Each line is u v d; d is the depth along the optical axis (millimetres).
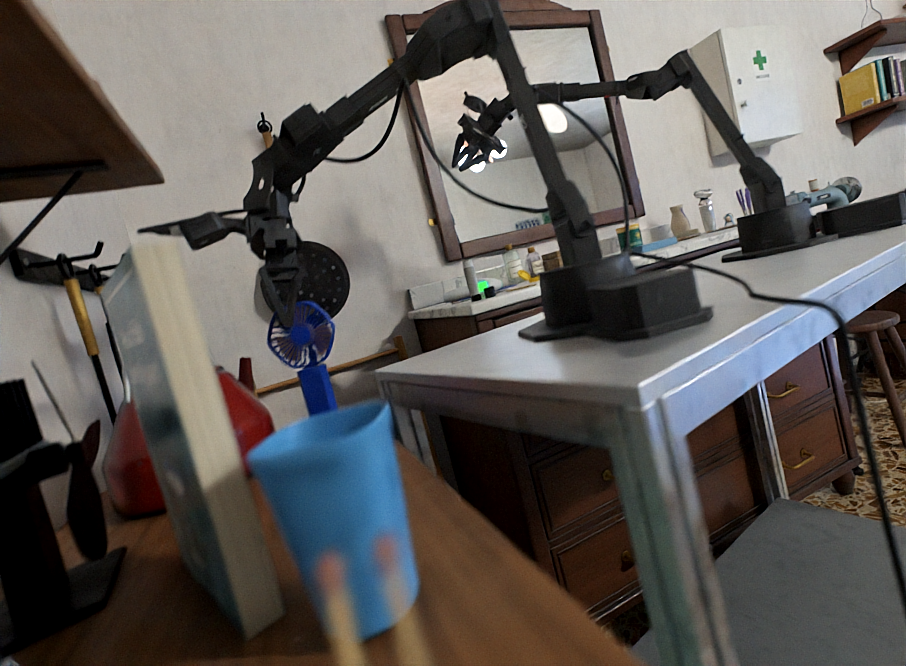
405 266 1503
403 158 1512
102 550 335
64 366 674
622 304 471
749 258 911
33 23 309
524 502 1054
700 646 334
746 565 980
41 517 344
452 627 216
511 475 1064
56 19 1183
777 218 901
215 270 1301
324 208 1416
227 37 1333
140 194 1242
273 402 1345
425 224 1532
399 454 475
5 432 326
